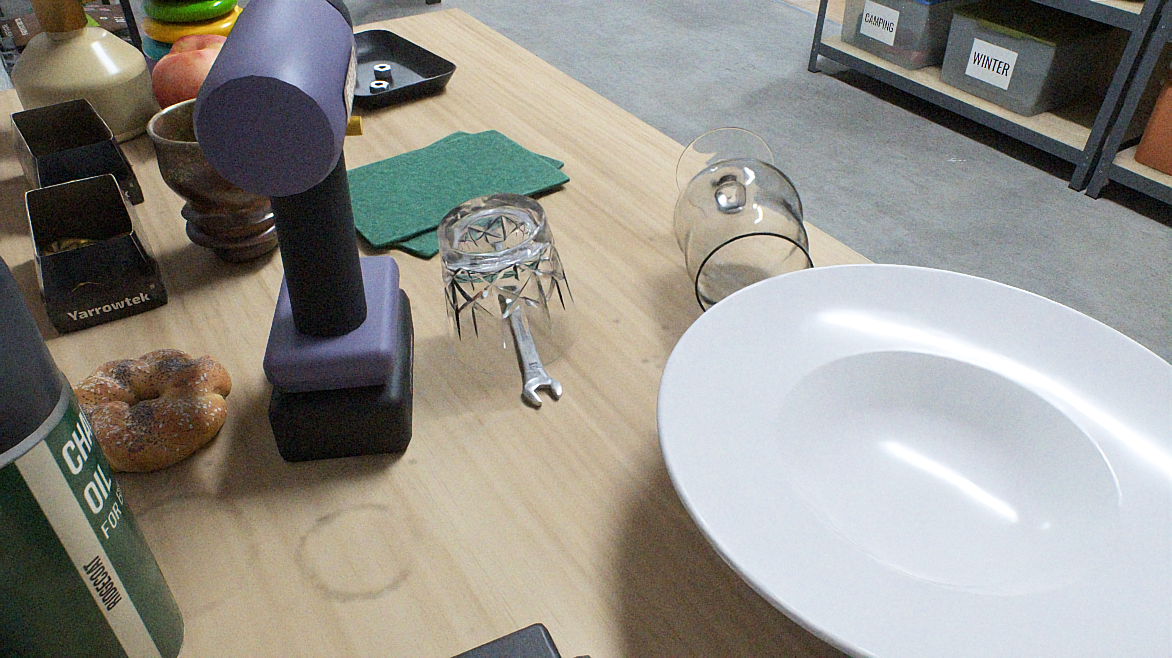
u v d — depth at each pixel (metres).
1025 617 0.342
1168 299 2.140
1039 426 0.444
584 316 0.571
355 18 3.720
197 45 0.753
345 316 0.436
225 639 0.380
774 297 0.491
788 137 2.843
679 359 0.440
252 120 0.329
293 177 0.346
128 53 0.754
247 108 0.326
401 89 0.820
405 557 0.416
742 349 0.463
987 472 0.449
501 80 0.889
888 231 2.379
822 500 0.425
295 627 0.385
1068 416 0.437
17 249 0.626
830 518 0.414
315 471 0.459
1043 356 0.466
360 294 0.442
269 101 0.326
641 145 0.774
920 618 0.337
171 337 0.548
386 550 0.419
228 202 0.569
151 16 0.804
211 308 0.572
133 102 0.754
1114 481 0.403
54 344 0.541
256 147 0.336
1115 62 2.786
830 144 2.806
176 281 0.597
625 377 0.523
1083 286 2.180
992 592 0.359
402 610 0.393
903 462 0.458
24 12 3.720
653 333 0.558
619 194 0.702
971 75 2.814
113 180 0.609
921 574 0.394
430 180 0.698
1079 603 0.348
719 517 0.363
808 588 0.340
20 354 0.265
